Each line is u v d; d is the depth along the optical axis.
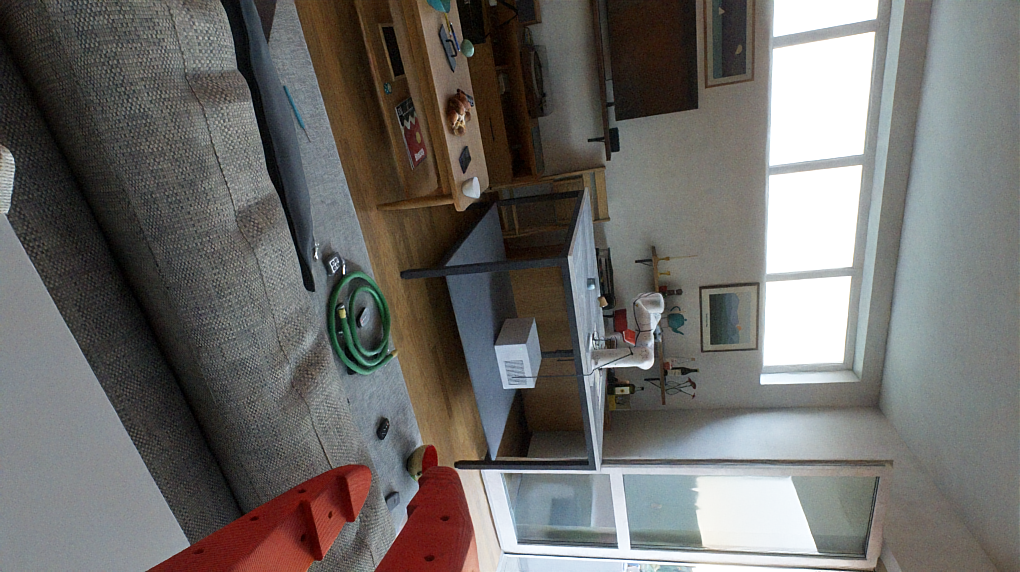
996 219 2.788
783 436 4.258
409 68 2.489
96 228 0.478
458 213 3.508
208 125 0.453
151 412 0.514
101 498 0.326
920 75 3.388
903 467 3.771
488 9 3.415
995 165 2.765
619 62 3.517
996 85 2.713
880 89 3.613
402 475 1.554
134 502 0.346
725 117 3.710
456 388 3.233
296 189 0.720
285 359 0.545
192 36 0.454
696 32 3.361
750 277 4.157
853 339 4.391
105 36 0.385
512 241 4.421
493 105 3.554
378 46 2.190
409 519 0.092
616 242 4.249
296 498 0.102
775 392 4.538
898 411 4.049
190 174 0.440
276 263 0.547
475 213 3.882
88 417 0.322
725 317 4.324
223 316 0.478
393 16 2.356
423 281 2.860
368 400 1.399
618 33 3.446
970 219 3.004
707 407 4.732
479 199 4.008
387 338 1.465
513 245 4.434
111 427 0.335
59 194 0.447
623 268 4.331
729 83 3.598
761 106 3.638
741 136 3.742
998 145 2.731
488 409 3.079
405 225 2.689
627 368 4.723
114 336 0.484
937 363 3.456
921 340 3.634
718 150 3.810
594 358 2.660
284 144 0.700
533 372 3.394
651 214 4.099
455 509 0.094
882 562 3.335
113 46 0.389
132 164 0.417
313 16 2.020
